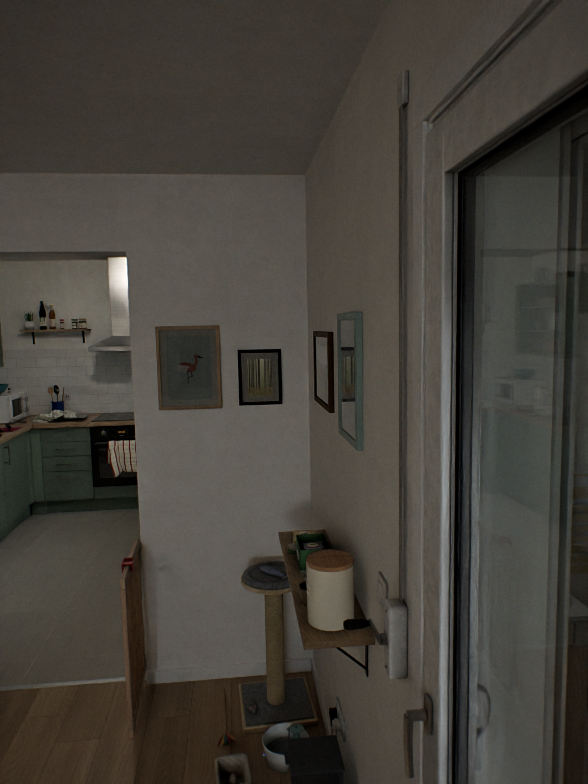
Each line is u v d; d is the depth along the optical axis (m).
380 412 1.511
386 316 1.424
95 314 6.160
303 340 2.904
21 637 3.483
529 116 0.713
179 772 2.400
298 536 2.237
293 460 2.963
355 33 1.460
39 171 2.665
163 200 2.765
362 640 1.646
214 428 2.905
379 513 1.555
